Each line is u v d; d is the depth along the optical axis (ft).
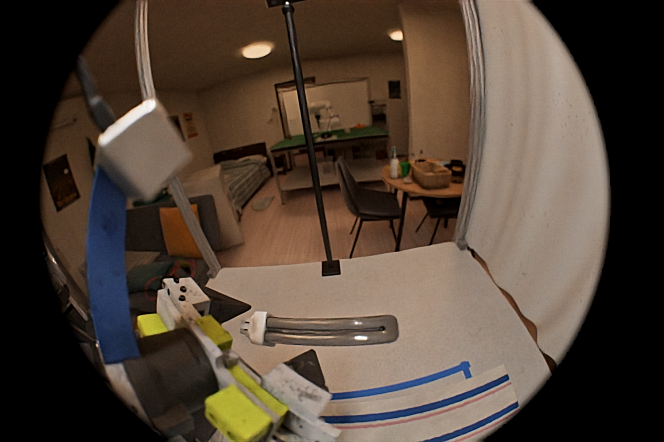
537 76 0.679
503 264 1.267
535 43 0.569
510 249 1.191
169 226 4.076
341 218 7.609
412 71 5.772
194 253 4.177
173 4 2.590
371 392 0.882
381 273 1.813
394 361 1.044
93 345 0.341
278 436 0.222
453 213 4.029
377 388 0.899
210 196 4.655
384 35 7.941
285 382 0.300
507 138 1.167
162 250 4.676
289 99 11.068
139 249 4.770
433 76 5.781
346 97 10.889
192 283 0.520
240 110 12.974
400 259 1.934
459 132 6.634
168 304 0.377
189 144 11.600
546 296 0.789
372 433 0.636
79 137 3.923
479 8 0.883
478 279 1.455
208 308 0.480
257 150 14.062
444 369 0.892
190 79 9.033
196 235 1.848
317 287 1.780
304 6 4.701
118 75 4.368
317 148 19.890
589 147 0.438
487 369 0.767
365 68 11.617
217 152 14.314
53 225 2.713
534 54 0.624
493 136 1.309
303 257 5.854
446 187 3.553
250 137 13.892
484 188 1.541
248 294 1.775
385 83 12.014
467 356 0.911
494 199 1.441
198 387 0.222
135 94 6.752
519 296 1.074
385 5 4.863
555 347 0.535
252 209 9.572
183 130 10.955
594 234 0.450
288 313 1.544
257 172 11.752
